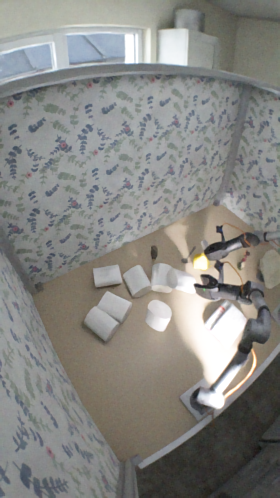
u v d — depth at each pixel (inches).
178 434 27.61
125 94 28.05
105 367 35.77
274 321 39.13
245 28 45.64
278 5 20.65
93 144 31.81
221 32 48.45
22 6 22.90
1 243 32.70
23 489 4.79
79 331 40.19
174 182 48.06
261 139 41.90
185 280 42.14
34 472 6.48
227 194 60.47
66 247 43.84
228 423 51.56
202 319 40.94
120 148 34.88
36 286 45.06
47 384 19.46
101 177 37.09
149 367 35.57
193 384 33.06
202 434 50.45
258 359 34.51
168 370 35.04
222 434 49.47
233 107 40.19
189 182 50.90
